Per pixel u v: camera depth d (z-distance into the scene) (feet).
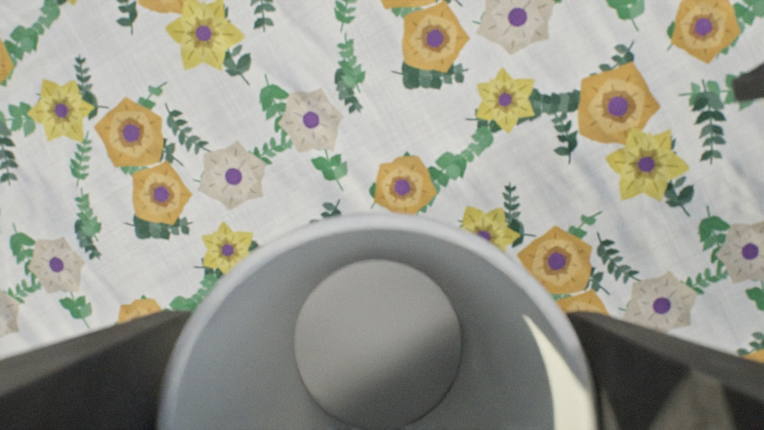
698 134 1.086
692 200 1.105
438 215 1.145
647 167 1.102
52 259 1.219
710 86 1.071
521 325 0.377
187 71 1.137
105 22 1.134
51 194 1.197
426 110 1.115
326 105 1.128
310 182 1.153
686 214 1.110
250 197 1.167
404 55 1.103
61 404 0.219
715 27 1.055
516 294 0.341
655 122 1.088
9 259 1.226
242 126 1.146
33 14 1.142
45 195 1.198
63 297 1.230
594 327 0.323
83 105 1.163
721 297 1.129
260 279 0.352
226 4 1.112
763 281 1.118
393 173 1.139
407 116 1.120
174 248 1.195
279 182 1.158
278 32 1.113
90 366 0.242
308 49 1.114
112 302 1.223
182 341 0.311
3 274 1.232
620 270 1.135
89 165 1.181
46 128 1.176
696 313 1.137
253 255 0.315
